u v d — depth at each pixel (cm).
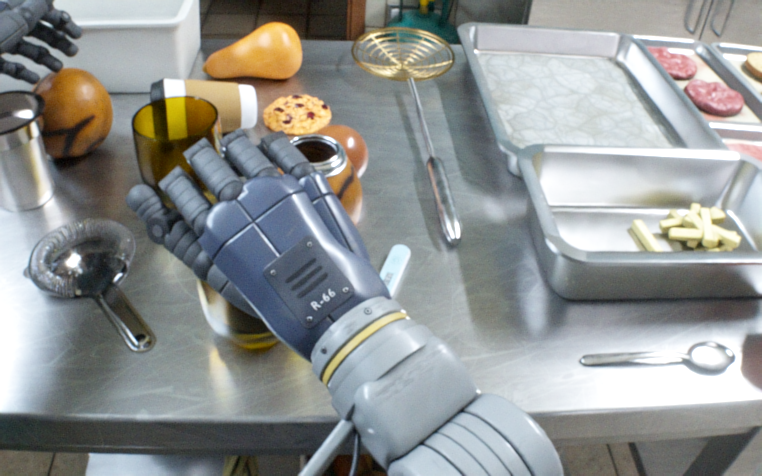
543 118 75.4
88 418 42.8
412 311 52.2
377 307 33.7
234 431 44.4
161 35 69.9
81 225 54.6
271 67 75.8
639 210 63.5
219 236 34.2
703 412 47.4
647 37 103.0
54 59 58.5
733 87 95.3
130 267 53.7
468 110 76.6
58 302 50.1
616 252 49.3
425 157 68.6
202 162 37.0
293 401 45.1
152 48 70.9
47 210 58.4
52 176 62.3
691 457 97.0
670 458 96.8
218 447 45.7
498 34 86.8
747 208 61.6
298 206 35.0
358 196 53.7
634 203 63.4
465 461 29.4
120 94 74.8
